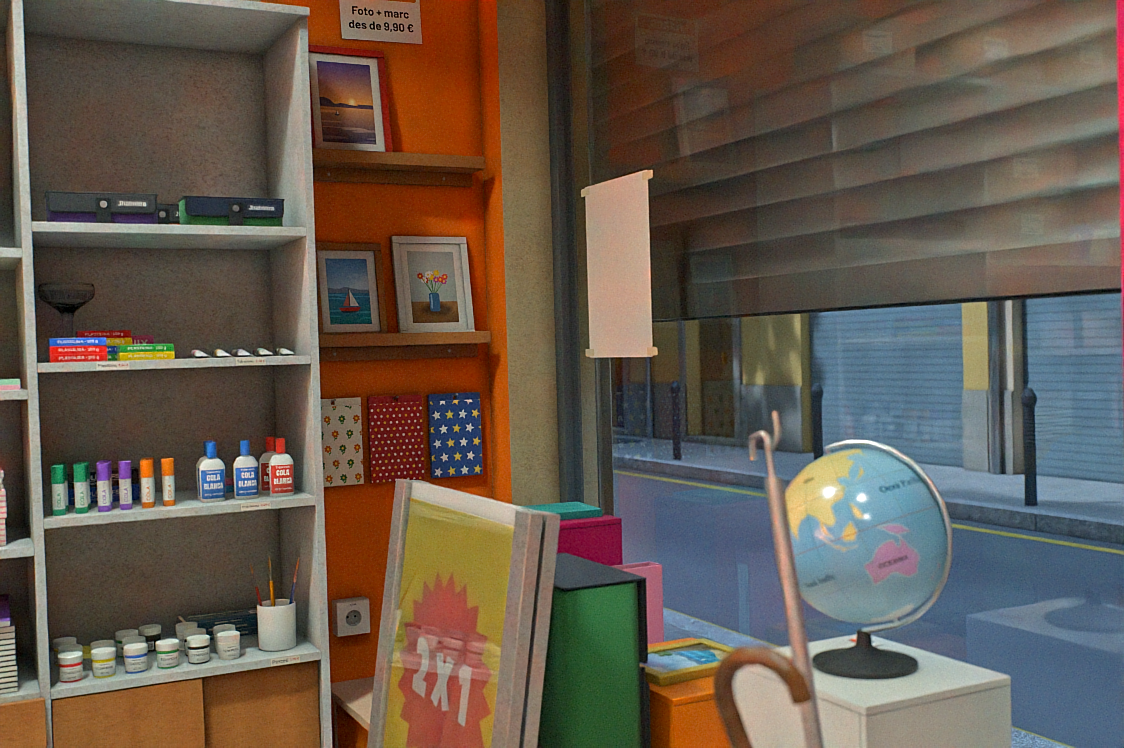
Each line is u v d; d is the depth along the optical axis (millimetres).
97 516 2335
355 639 2947
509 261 2999
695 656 2205
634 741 1970
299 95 2529
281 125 2676
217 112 2763
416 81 3009
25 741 2261
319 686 2564
